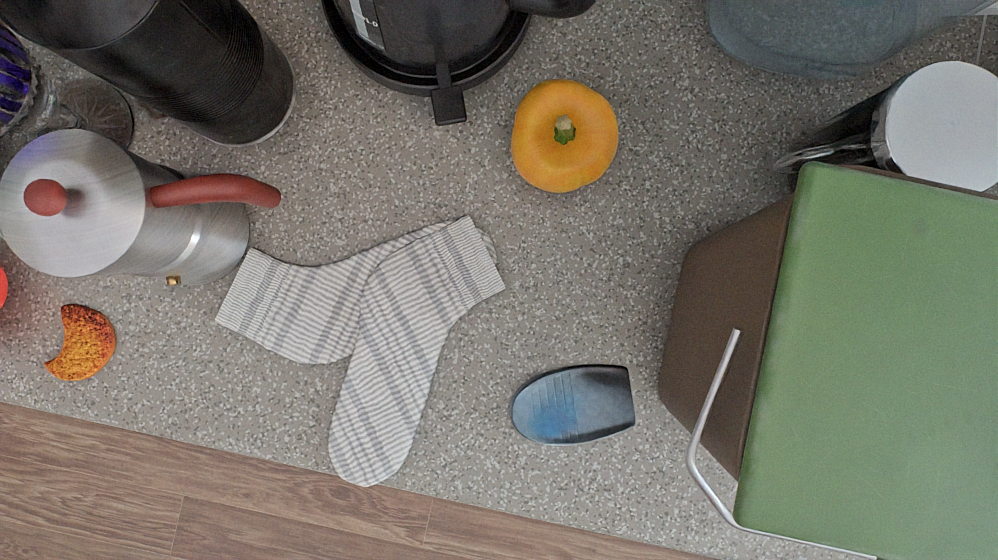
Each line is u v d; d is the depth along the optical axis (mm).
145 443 1384
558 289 500
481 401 497
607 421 495
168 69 348
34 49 505
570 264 501
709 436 352
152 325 498
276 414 496
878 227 284
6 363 496
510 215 502
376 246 496
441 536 1379
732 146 505
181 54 345
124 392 496
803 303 282
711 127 505
